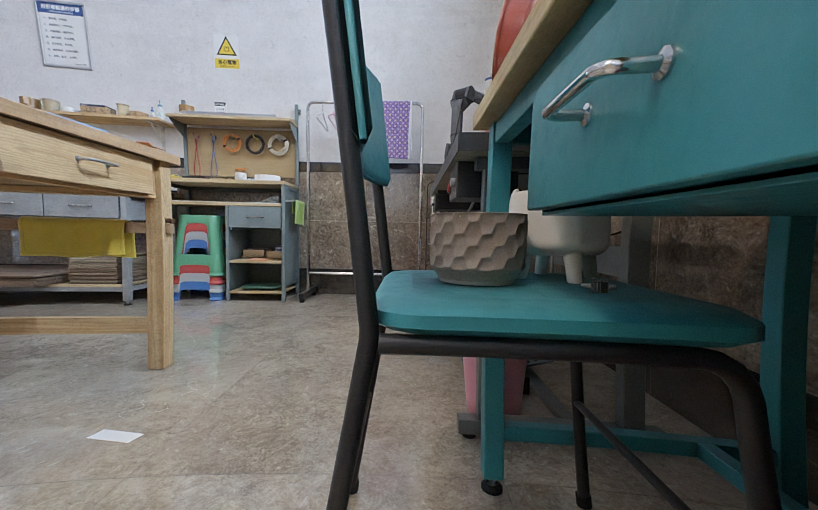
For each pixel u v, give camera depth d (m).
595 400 1.341
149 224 1.528
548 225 0.605
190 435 1.075
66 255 1.548
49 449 1.046
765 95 0.191
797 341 0.814
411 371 1.544
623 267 1.039
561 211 0.460
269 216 2.942
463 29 3.234
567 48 0.452
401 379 1.460
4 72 3.357
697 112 0.228
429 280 0.609
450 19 3.233
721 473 0.784
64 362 1.670
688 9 0.243
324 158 3.329
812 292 0.908
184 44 3.303
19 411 1.259
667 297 0.499
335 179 3.318
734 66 0.208
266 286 3.027
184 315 2.499
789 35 0.184
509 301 0.442
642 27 0.285
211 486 0.872
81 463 0.979
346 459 0.421
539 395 1.258
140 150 1.381
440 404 1.260
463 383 1.436
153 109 3.343
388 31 3.251
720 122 0.213
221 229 3.069
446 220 0.549
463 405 1.258
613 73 0.258
